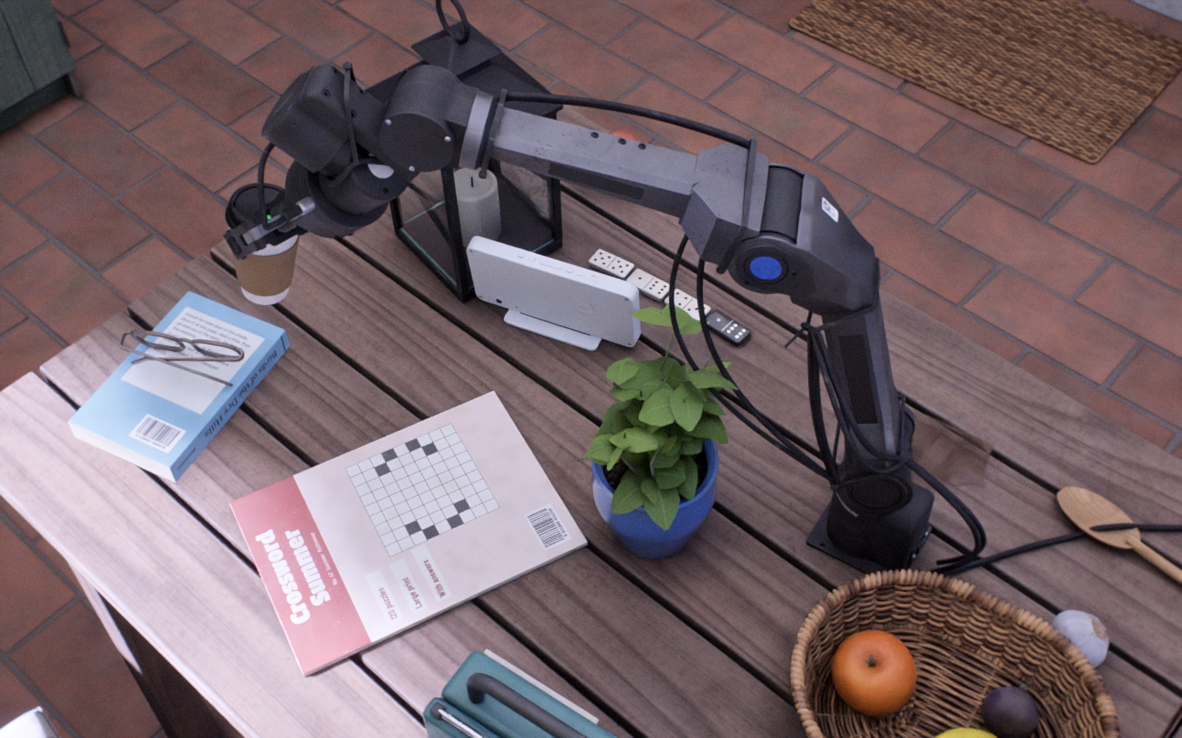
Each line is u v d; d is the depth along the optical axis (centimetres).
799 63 293.8
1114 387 236.5
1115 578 129.2
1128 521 132.1
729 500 136.3
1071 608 127.4
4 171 282.9
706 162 103.0
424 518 135.7
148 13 314.2
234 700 125.1
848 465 120.3
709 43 299.4
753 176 103.5
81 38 309.3
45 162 284.1
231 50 304.6
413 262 158.5
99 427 142.0
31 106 292.4
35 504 139.5
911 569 130.6
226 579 133.1
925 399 143.1
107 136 288.4
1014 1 302.9
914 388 144.0
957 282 253.1
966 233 260.7
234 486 139.9
